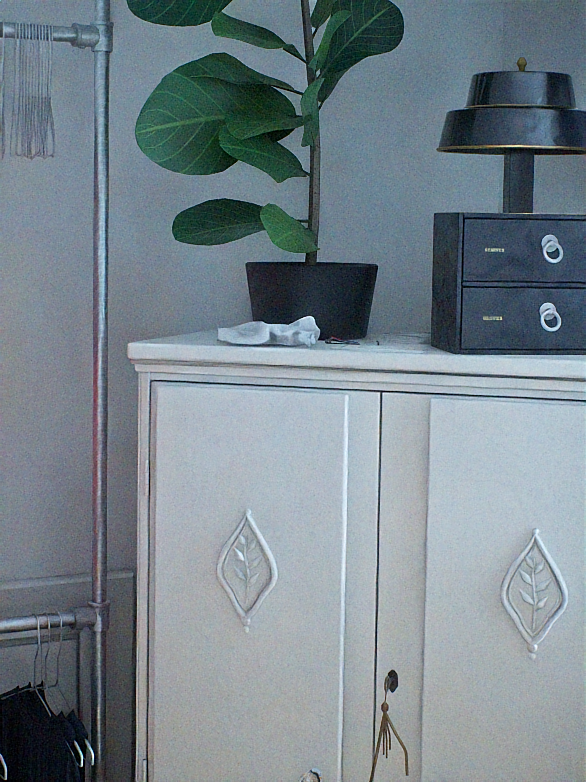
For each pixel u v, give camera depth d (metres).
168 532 2.894
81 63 3.380
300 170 3.042
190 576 2.889
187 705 2.911
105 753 3.160
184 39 3.487
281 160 3.002
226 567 2.867
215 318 3.581
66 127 3.377
